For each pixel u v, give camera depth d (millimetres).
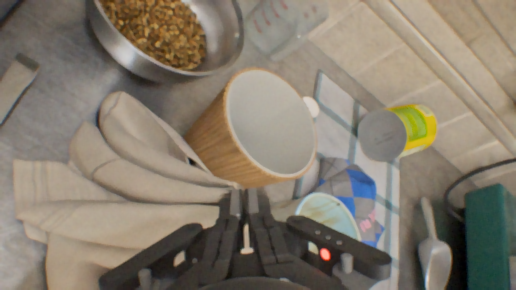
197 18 452
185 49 425
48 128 340
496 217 669
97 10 332
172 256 193
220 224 211
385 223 591
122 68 404
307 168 357
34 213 288
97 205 288
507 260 620
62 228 286
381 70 649
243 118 418
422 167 714
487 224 676
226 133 319
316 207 411
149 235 276
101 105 359
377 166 627
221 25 442
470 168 799
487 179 815
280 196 481
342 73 653
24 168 315
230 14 433
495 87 622
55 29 372
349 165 555
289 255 168
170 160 294
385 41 604
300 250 210
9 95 305
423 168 715
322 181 517
